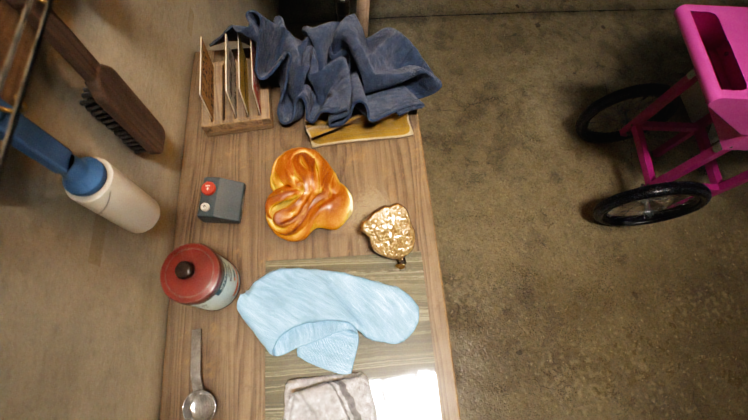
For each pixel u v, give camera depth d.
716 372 1.248
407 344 0.514
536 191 1.481
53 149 0.294
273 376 0.502
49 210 0.328
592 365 1.263
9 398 0.275
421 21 1.783
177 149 0.604
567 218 1.442
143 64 0.507
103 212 0.365
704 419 1.200
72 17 0.368
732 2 1.825
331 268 0.550
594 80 1.662
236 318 0.529
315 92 0.609
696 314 1.315
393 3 1.825
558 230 1.427
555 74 1.673
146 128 0.438
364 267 0.550
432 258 0.555
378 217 0.522
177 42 0.622
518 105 1.618
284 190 0.541
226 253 0.560
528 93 1.639
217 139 0.626
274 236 0.568
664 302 1.331
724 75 0.968
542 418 1.211
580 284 1.357
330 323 0.493
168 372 0.505
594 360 1.269
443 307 0.531
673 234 1.416
